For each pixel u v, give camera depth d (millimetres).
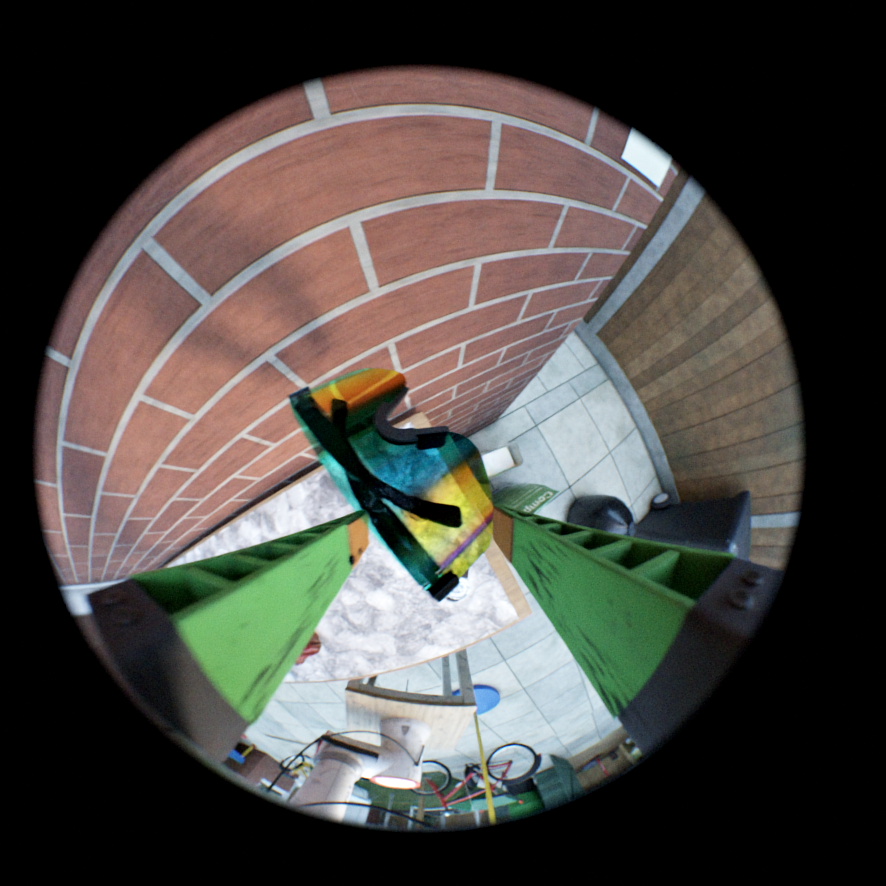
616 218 107
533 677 906
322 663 337
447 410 599
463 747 721
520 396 1301
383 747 196
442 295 199
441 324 247
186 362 104
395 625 356
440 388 435
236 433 220
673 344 635
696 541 472
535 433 1251
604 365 1274
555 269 207
